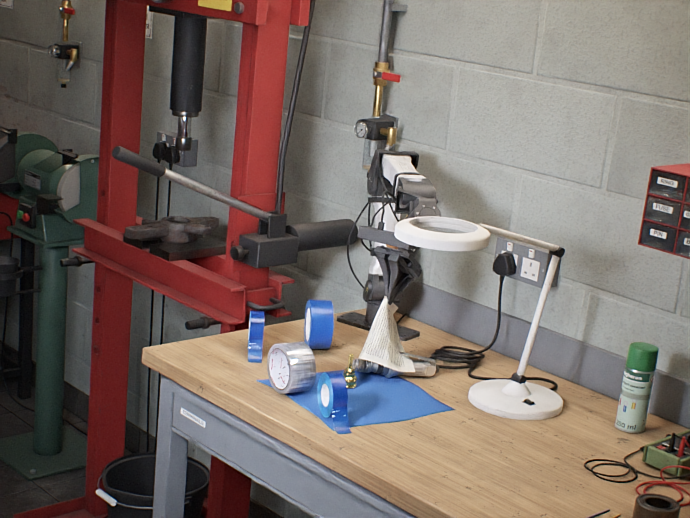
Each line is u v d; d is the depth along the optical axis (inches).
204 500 146.64
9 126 176.99
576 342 103.92
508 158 107.90
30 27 168.85
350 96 122.18
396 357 101.44
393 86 117.49
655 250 97.73
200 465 137.64
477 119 110.04
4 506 144.50
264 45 110.79
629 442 92.96
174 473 106.35
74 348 170.61
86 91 159.87
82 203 142.20
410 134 116.57
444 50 112.00
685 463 86.85
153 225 124.50
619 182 99.50
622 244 100.01
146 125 150.27
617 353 101.69
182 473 106.95
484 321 111.50
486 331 111.47
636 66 96.95
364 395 97.67
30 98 171.27
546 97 103.96
